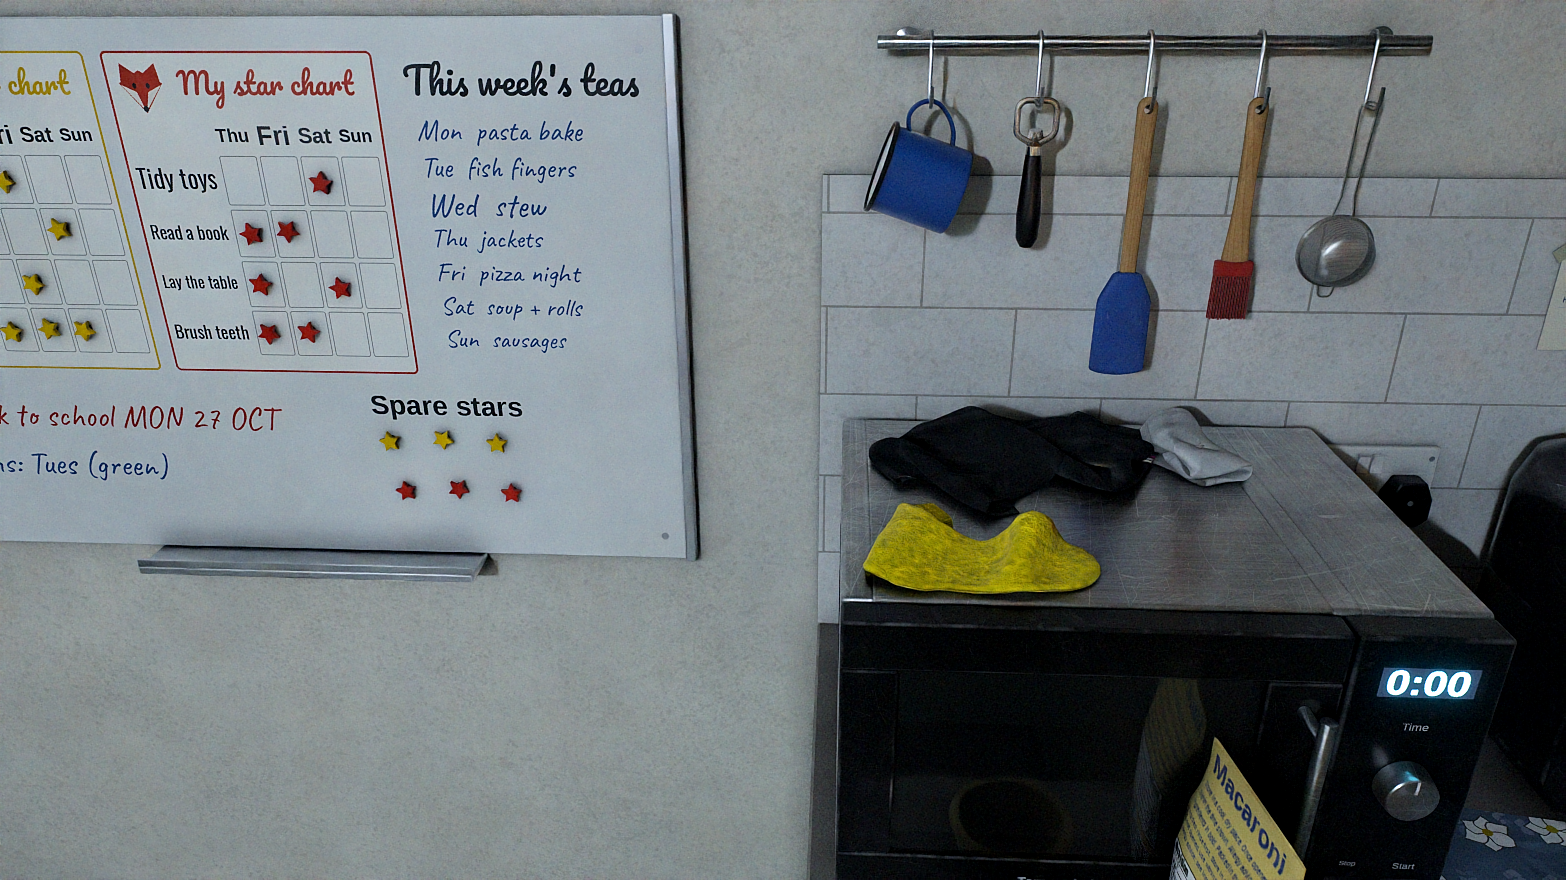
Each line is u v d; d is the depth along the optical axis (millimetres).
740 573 1297
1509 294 1102
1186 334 1138
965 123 1070
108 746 1464
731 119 1082
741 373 1192
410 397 1213
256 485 1271
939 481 985
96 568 1346
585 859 1499
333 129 1096
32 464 1276
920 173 989
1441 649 782
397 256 1147
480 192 1114
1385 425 1167
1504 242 1081
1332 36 977
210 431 1245
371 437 1236
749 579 1299
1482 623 796
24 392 1238
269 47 1067
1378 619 802
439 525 1279
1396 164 1063
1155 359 1151
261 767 1464
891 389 1182
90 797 1504
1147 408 1174
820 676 1215
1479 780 1057
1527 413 1152
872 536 917
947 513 954
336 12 1061
